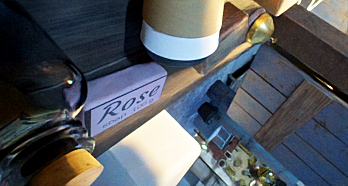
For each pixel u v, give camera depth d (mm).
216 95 3317
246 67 4837
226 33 230
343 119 503
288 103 589
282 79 562
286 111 610
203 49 152
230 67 3649
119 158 641
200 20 134
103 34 144
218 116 4164
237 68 4143
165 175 706
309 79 513
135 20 160
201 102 3554
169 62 149
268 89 615
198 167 5681
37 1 102
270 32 375
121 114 179
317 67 483
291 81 546
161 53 142
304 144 635
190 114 3466
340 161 578
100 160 648
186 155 852
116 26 149
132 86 170
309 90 520
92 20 131
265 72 589
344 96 569
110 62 168
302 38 473
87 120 149
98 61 155
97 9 129
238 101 742
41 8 105
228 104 3244
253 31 361
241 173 6028
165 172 713
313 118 567
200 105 3619
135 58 188
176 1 121
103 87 157
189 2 123
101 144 233
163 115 984
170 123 965
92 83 156
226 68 3482
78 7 119
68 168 53
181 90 325
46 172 52
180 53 143
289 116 613
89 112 144
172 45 138
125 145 696
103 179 637
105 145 241
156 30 134
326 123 542
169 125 947
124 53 172
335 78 469
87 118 147
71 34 126
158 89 205
